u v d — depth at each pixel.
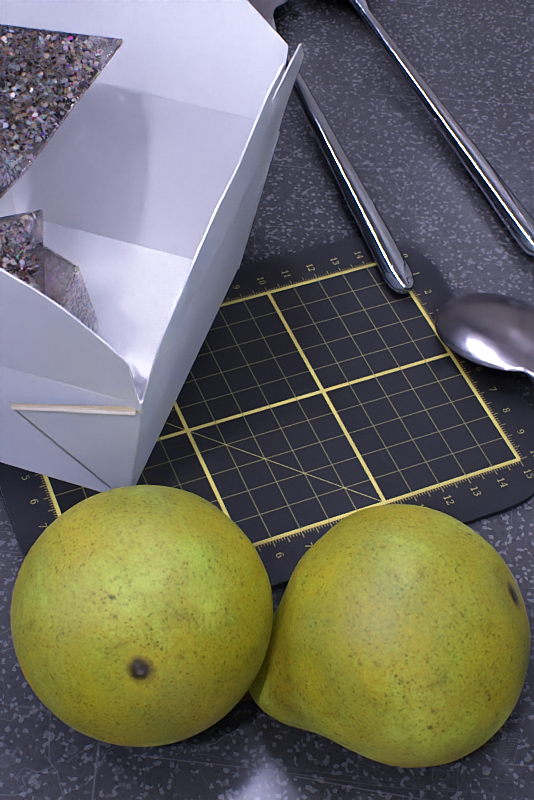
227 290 0.480
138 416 0.367
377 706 0.326
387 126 0.547
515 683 0.338
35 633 0.331
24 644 0.336
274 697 0.356
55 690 0.333
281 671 0.351
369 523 0.344
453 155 0.537
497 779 0.368
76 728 0.342
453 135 0.530
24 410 0.373
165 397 0.412
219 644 0.329
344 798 0.363
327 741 0.373
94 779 0.364
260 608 0.341
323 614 0.333
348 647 0.326
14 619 0.342
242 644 0.335
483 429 0.444
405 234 0.507
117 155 0.470
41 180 0.487
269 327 0.470
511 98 0.562
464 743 0.335
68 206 0.491
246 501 0.422
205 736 0.373
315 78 0.566
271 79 0.434
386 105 0.556
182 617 0.324
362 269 0.490
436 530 0.341
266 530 0.415
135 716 0.329
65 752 0.368
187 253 0.488
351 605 0.328
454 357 0.464
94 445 0.387
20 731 0.372
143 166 0.469
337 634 0.329
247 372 0.456
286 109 0.552
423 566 0.330
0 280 0.321
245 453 0.434
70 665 0.326
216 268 0.416
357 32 0.588
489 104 0.559
